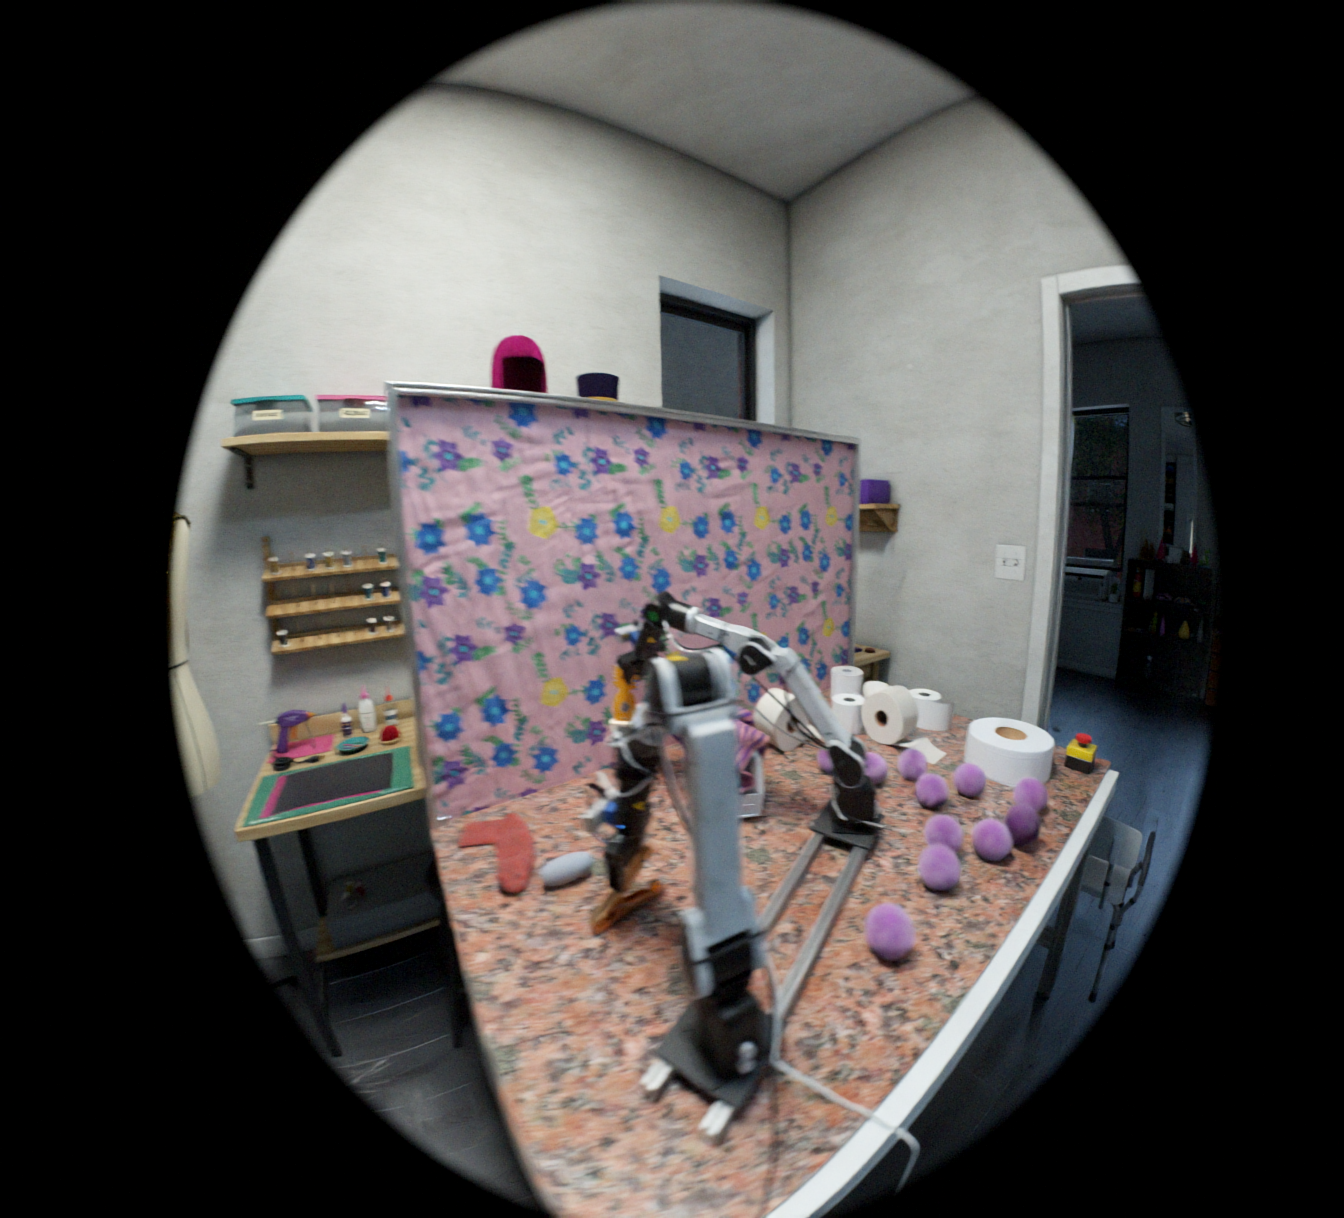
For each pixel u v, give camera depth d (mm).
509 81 1511
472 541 1039
